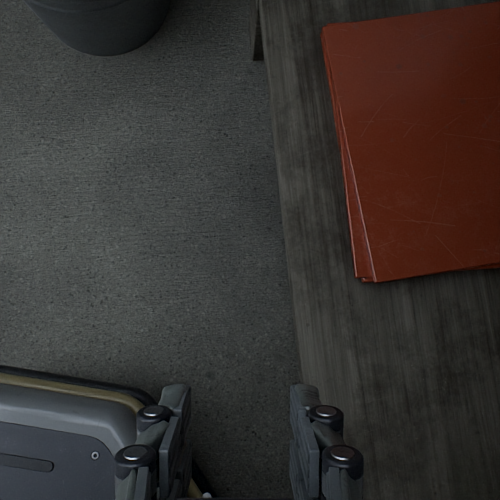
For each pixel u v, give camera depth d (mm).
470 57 652
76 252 793
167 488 198
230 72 852
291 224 636
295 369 772
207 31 863
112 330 774
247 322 782
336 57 647
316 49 677
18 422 503
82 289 783
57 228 798
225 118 838
